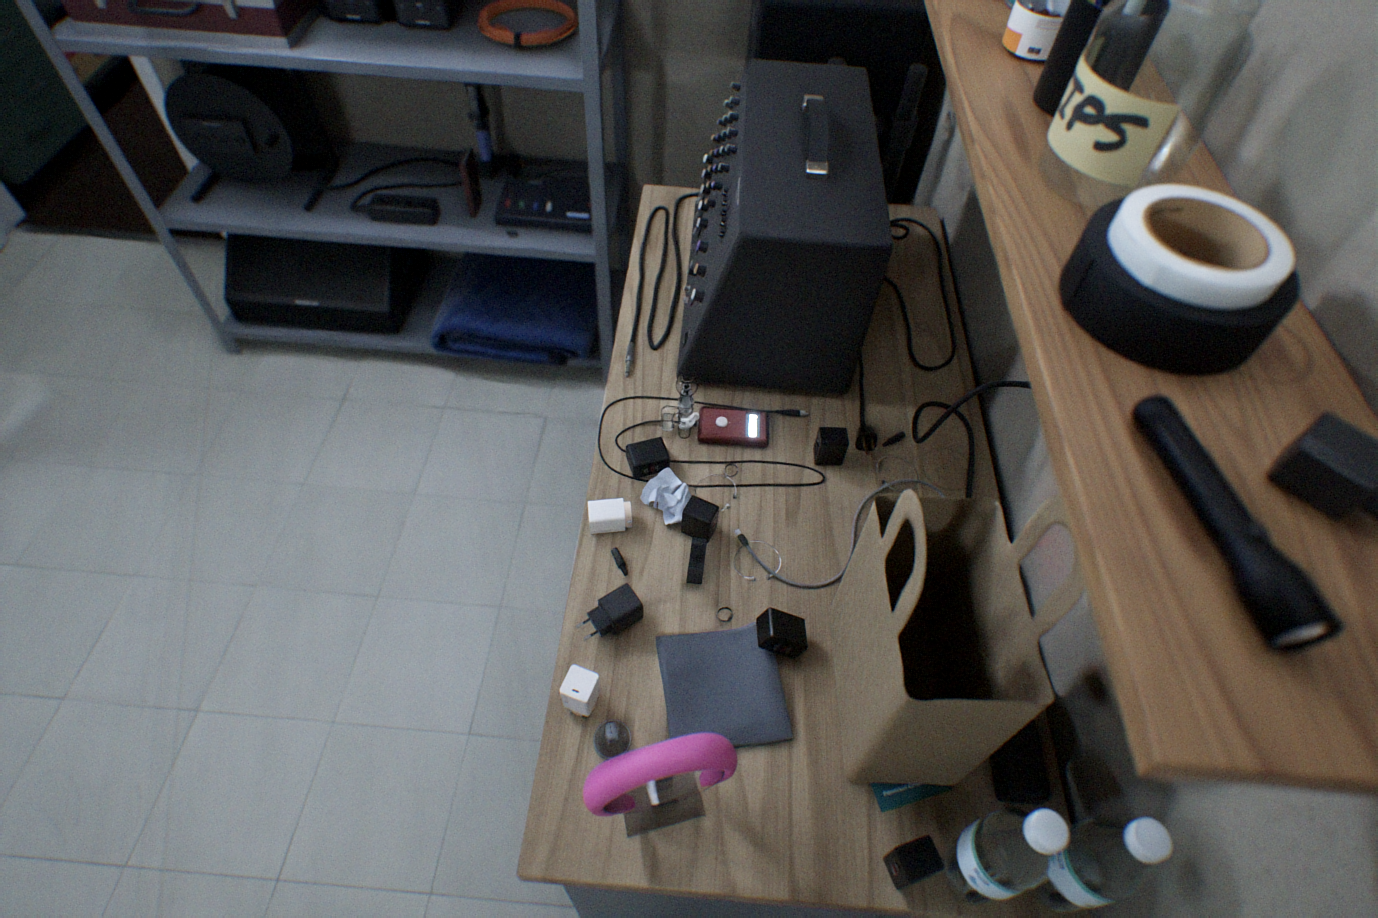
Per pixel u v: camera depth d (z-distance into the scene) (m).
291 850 1.547
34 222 2.721
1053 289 0.576
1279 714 0.381
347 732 1.692
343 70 1.636
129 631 1.813
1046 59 0.796
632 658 0.919
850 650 0.841
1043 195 0.652
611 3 1.842
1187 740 0.371
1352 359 0.534
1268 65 0.641
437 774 1.647
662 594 0.973
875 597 0.745
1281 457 0.462
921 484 1.097
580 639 0.931
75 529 1.974
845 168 1.055
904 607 0.650
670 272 1.361
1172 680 0.389
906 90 1.436
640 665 0.914
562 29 1.689
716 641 0.932
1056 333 0.546
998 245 0.623
